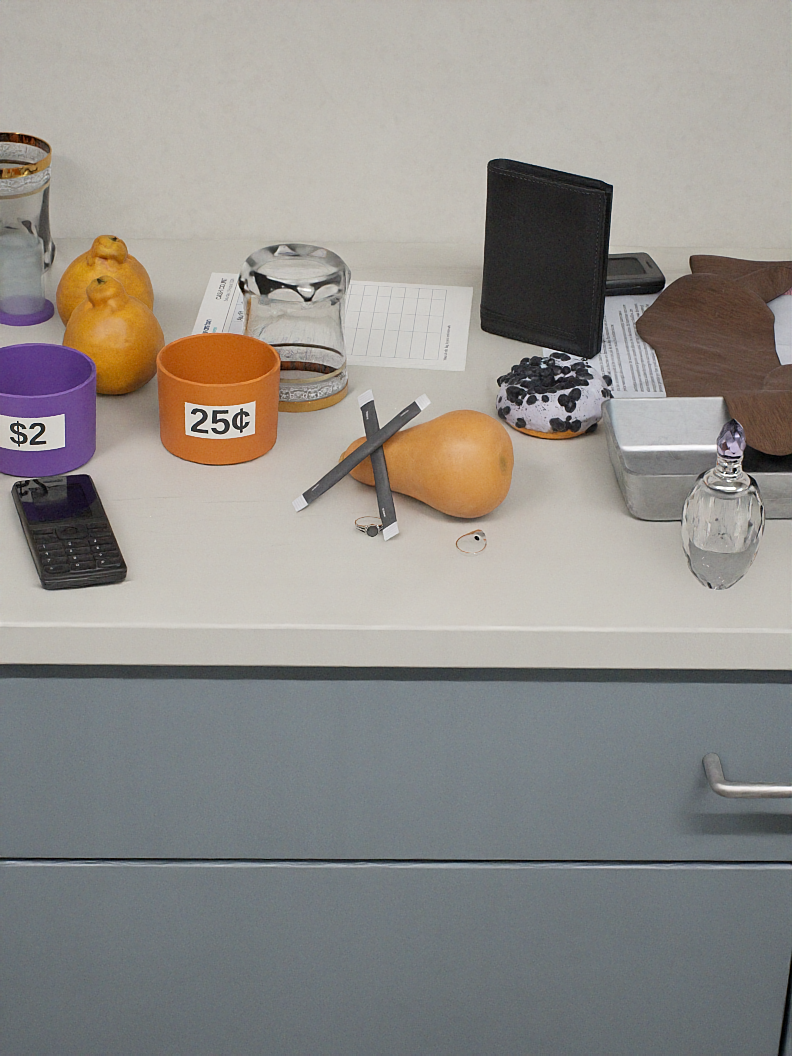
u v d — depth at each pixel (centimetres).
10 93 194.2
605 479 167.2
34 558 153.9
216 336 170.8
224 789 157.2
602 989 166.1
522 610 152.3
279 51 193.3
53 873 159.9
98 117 195.4
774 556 159.0
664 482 159.9
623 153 198.3
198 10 191.5
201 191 198.7
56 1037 166.5
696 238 202.1
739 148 198.4
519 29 193.1
